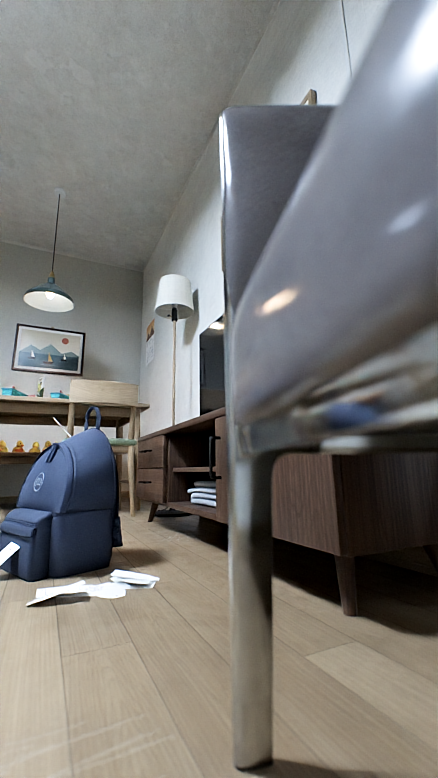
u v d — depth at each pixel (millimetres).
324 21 1437
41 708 406
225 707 402
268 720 329
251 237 398
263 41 1905
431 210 88
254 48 1982
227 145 449
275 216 389
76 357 3644
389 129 101
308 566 964
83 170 2783
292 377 196
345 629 588
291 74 1628
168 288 2335
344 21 1321
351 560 679
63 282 3762
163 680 456
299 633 577
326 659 497
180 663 495
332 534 614
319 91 1430
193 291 2578
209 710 397
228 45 1980
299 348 178
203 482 1316
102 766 325
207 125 2438
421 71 88
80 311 3776
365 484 647
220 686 441
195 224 2657
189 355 2545
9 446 3247
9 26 1876
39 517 917
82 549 941
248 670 334
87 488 971
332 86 1359
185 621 631
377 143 107
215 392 1551
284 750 339
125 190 2990
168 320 3093
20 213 3231
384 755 331
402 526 665
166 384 2993
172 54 2017
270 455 383
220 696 421
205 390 1652
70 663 500
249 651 337
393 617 630
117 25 1881
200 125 2437
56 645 553
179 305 2555
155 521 1863
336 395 165
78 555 931
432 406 108
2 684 454
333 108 427
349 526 612
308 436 202
